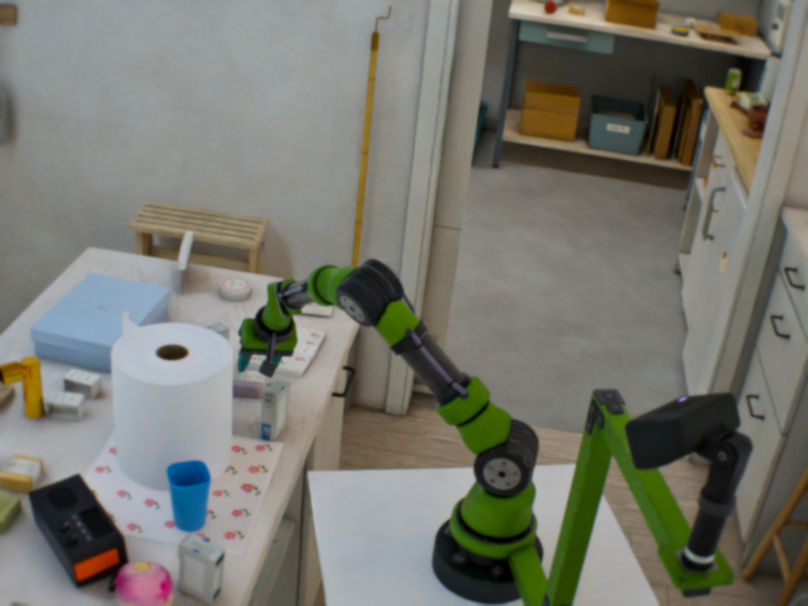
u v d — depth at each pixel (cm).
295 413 186.9
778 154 276.5
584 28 507.3
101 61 296.7
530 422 338.5
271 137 299.5
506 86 530.3
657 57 572.9
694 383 348.1
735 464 86.1
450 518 160.4
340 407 238.2
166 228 299.3
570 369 371.4
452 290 327.6
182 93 297.5
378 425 328.7
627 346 391.0
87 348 189.9
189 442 160.0
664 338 399.7
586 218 501.7
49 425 175.0
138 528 154.4
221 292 222.7
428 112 287.6
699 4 555.3
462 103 299.7
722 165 364.0
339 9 279.3
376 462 311.2
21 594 138.6
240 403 187.8
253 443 177.3
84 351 190.4
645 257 467.5
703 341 344.5
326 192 304.7
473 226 478.4
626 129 539.7
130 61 295.4
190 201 313.0
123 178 313.0
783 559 255.0
